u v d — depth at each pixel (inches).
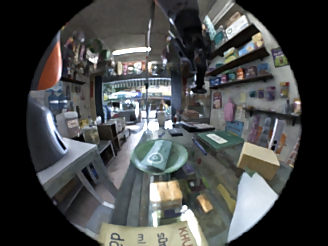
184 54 5.76
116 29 33.70
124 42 52.58
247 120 29.05
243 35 14.11
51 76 3.54
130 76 101.21
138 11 22.13
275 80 10.98
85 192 19.35
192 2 2.13
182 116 78.72
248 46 14.70
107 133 52.84
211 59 49.60
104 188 26.15
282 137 10.08
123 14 21.77
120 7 15.60
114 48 57.54
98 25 22.95
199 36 4.91
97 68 80.58
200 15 23.62
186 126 17.20
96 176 29.62
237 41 19.67
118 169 42.47
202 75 7.28
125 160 52.87
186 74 87.09
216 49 32.89
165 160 6.94
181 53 6.28
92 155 9.23
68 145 8.24
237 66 29.03
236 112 36.74
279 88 10.12
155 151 8.18
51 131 4.47
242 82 28.87
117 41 48.44
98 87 93.29
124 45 57.15
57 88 34.90
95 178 26.96
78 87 65.70
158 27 39.62
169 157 8.21
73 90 56.74
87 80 80.44
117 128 76.26
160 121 21.60
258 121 22.36
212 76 53.85
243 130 31.81
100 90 94.87
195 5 2.36
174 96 112.64
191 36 4.85
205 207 6.06
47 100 25.58
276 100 12.51
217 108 54.31
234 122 38.60
